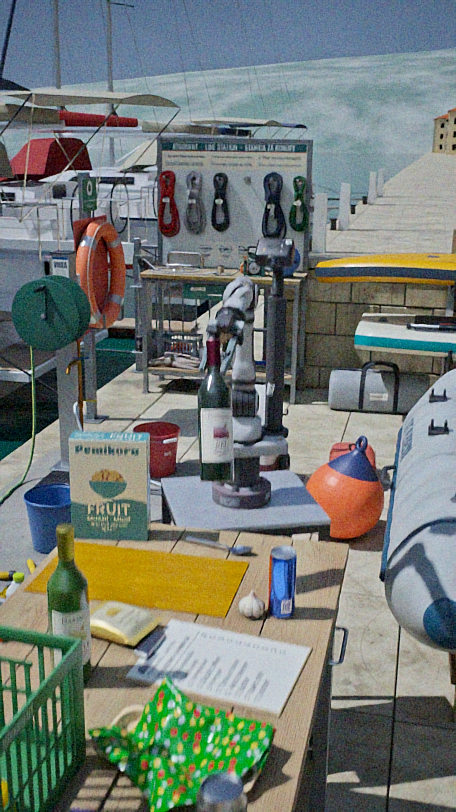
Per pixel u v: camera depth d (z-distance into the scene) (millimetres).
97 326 5448
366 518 3963
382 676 3057
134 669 1618
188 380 6654
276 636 1742
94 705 1520
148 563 2029
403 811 2439
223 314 1904
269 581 1795
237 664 1638
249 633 1751
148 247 6737
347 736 2744
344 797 2487
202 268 6439
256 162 6193
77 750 1349
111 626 1699
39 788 1231
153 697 1455
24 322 4498
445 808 2452
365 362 6181
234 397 2361
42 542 3887
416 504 2847
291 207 6219
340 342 6495
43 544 3890
